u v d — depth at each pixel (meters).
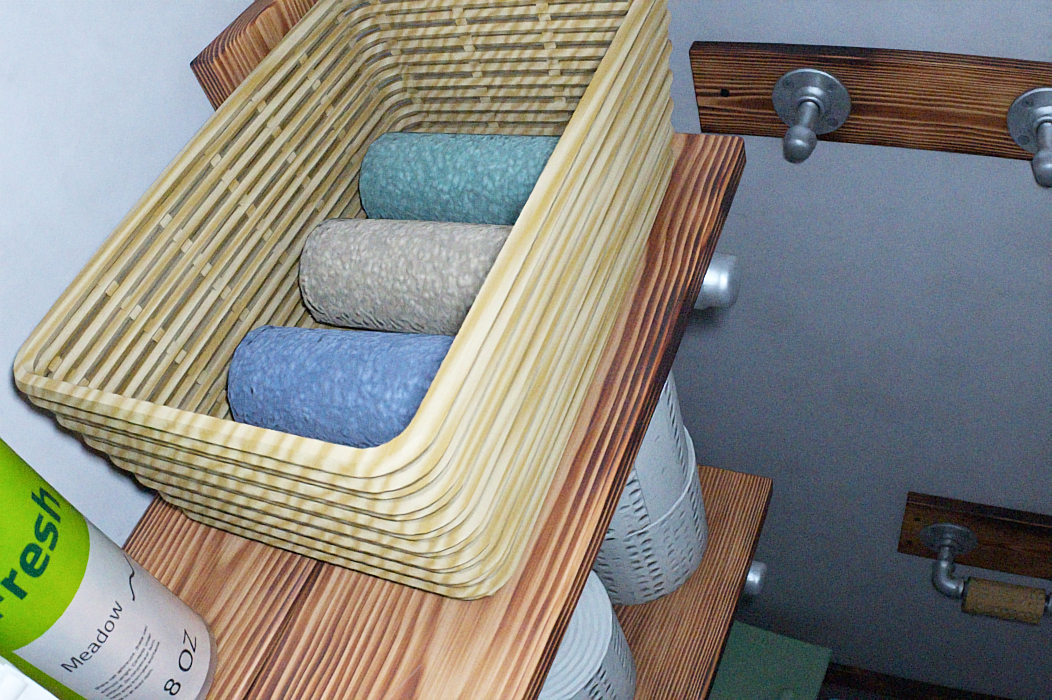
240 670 0.309
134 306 0.330
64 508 0.255
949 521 1.053
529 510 0.306
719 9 0.681
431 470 0.225
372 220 0.393
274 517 0.295
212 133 0.357
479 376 0.237
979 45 0.603
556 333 0.297
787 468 1.142
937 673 1.449
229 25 0.399
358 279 0.373
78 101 0.336
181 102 0.386
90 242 0.354
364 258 0.373
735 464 1.186
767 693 1.391
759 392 1.044
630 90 0.329
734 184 0.425
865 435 1.022
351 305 0.380
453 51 0.431
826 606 1.408
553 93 0.424
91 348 0.315
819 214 0.801
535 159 0.385
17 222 0.320
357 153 0.445
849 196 0.770
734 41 0.698
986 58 0.603
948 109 0.639
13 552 0.226
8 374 0.325
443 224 0.375
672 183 0.422
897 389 0.937
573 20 0.391
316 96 0.412
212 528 0.358
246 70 0.395
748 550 0.627
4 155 0.309
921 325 0.850
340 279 0.377
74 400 0.265
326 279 0.380
